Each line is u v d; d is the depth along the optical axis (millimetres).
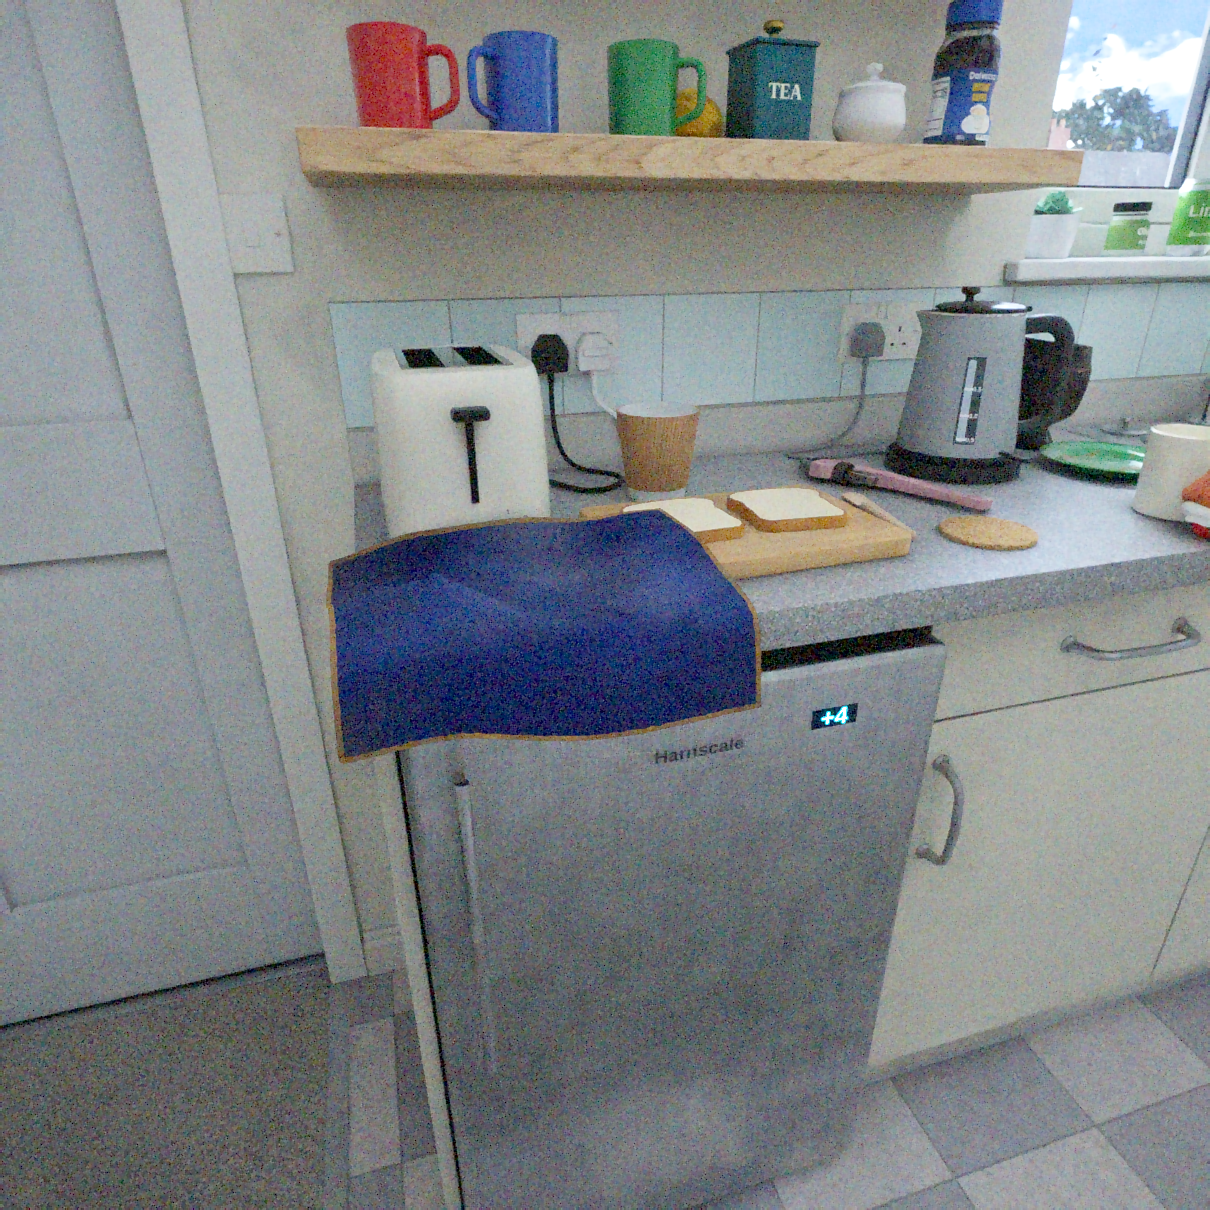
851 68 1055
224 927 1378
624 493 1020
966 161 945
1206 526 831
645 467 952
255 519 1051
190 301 932
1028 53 1116
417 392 696
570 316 1066
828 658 740
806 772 777
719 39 996
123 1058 1281
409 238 984
